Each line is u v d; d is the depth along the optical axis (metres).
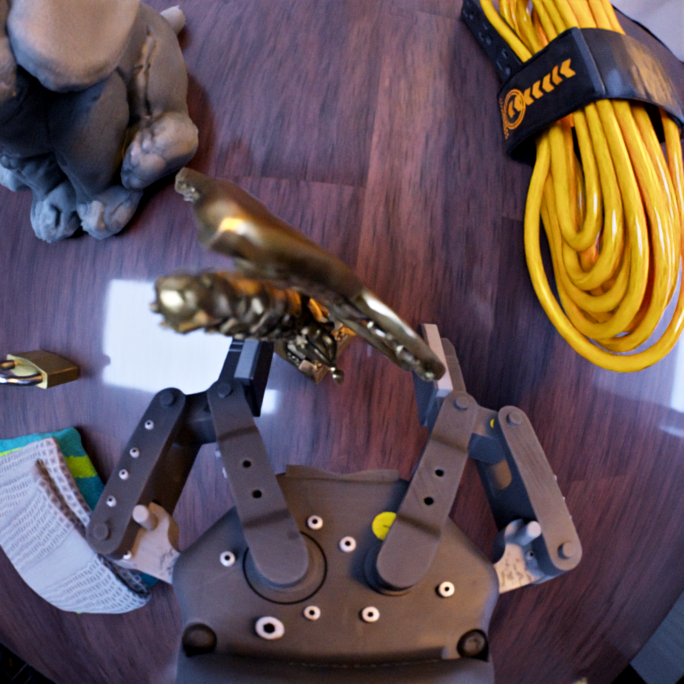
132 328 0.217
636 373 0.234
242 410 0.104
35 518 0.172
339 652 0.056
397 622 0.062
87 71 0.090
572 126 0.169
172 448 0.112
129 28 0.100
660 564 0.257
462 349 0.226
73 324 0.215
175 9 0.176
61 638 0.235
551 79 0.136
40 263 0.210
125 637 0.235
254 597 0.065
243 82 0.209
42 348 0.215
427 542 0.070
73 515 0.178
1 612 0.231
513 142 0.185
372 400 0.226
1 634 0.235
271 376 0.223
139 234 0.213
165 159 0.171
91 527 0.069
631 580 0.254
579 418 0.233
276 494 0.080
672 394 0.238
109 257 0.213
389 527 0.081
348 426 0.226
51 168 0.154
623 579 0.253
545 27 0.127
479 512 0.234
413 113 0.215
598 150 0.122
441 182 0.219
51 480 0.177
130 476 0.083
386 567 0.066
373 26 0.208
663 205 0.110
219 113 0.210
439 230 0.221
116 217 0.189
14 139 0.107
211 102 0.209
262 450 0.089
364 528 0.081
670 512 0.250
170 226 0.214
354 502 0.086
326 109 0.213
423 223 0.220
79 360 0.217
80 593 0.175
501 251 0.223
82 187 0.164
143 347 0.218
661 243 0.109
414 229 0.220
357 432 0.227
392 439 0.228
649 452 0.240
